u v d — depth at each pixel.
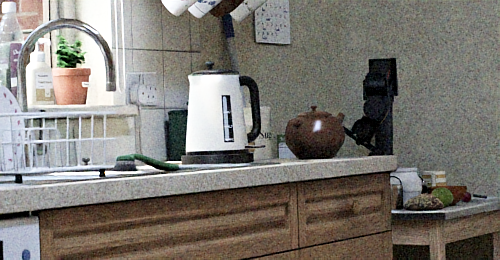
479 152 4.829
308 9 4.860
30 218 2.553
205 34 4.265
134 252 2.860
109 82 3.347
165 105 4.047
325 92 4.953
